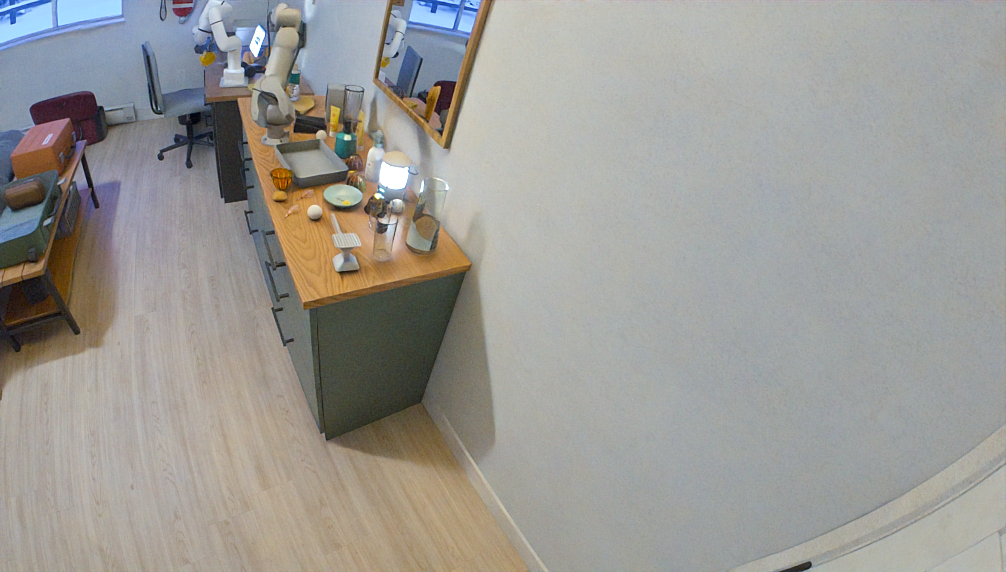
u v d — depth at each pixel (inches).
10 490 27.55
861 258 16.16
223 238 78.33
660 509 31.07
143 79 92.19
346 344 42.12
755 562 23.50
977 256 10.77
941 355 13.03
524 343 41.32
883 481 16.02
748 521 24.21
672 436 28.82
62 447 37.01
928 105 11.14
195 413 51.30
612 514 36.16
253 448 51.57
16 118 64.05
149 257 67.12
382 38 49.47
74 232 55.75
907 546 11.72
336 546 46.40
